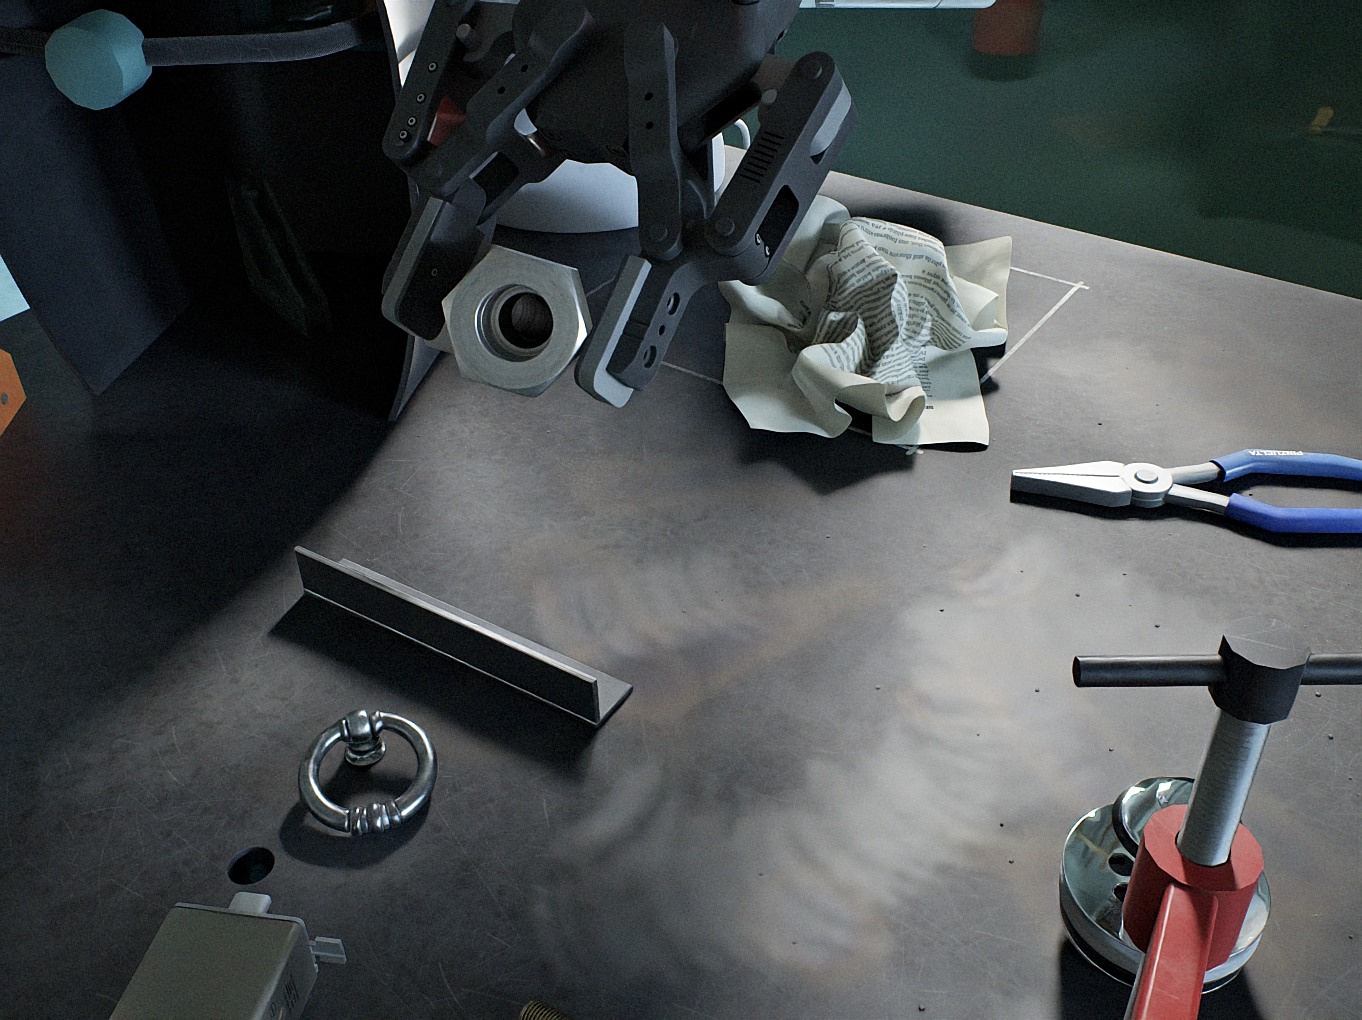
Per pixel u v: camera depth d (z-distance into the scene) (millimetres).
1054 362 742
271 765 515
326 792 503
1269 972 432
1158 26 1726
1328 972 432
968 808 490
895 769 506
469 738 524
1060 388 720
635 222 893
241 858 484
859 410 693
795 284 752
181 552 623
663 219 359
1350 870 463
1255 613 571
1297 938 442
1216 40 1693
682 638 567
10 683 555
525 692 540
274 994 405
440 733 526
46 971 444
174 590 601
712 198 387
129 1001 400
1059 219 1942
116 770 515
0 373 709
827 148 365
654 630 571
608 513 640
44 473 679
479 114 386
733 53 365
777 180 350
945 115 1966
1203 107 1744
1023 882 463
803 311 751
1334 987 427
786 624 573
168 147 820
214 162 850
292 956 416
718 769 508
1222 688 294
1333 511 610
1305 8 1616
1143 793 417
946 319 706
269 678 554
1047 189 1929
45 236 720
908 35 1937
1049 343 759
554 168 412
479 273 357
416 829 488
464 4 405
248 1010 397
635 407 715
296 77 846
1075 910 421
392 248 871
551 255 865
